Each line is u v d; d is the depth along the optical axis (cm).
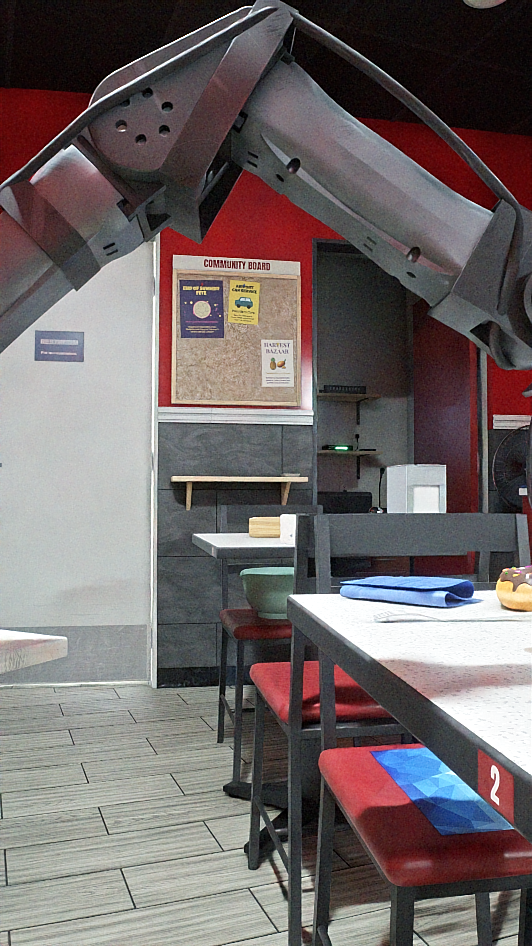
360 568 468.4
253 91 41.5
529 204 374.1
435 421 425.3
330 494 456.0
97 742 257.1
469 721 36.1
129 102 40.1
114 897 155.4
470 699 40.0
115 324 343.8
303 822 188.1
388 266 45.5
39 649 44.4
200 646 337.1
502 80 324.4
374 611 71.5
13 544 332.3
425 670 46.9
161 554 335.5
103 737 262.5
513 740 33.1
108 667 337.6
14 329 43.5
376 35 292.4
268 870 167.8
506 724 35.5
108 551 339.6
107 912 149.5
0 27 286.2
